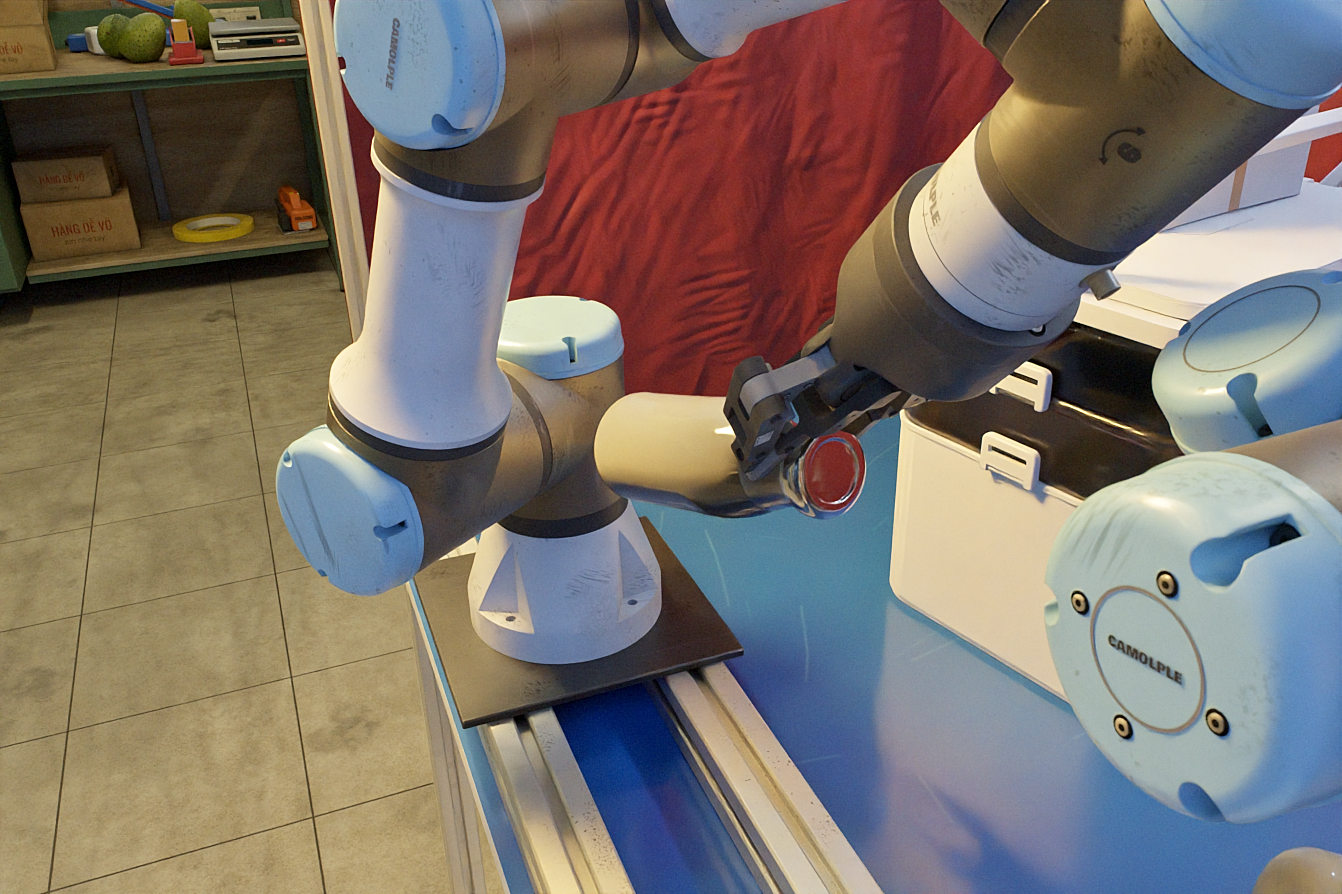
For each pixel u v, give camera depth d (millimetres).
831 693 744
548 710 673
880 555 893
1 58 3653
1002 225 339
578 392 645
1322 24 257
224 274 4490
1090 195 314
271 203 4749
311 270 4517
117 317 4068
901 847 626
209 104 4504
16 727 2100
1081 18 288
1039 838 631
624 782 675
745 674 764
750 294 1097
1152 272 639
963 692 743
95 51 4008
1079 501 673
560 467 644
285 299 4211
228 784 1958
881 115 1064
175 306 4163
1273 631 172
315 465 550
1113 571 200
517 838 627
